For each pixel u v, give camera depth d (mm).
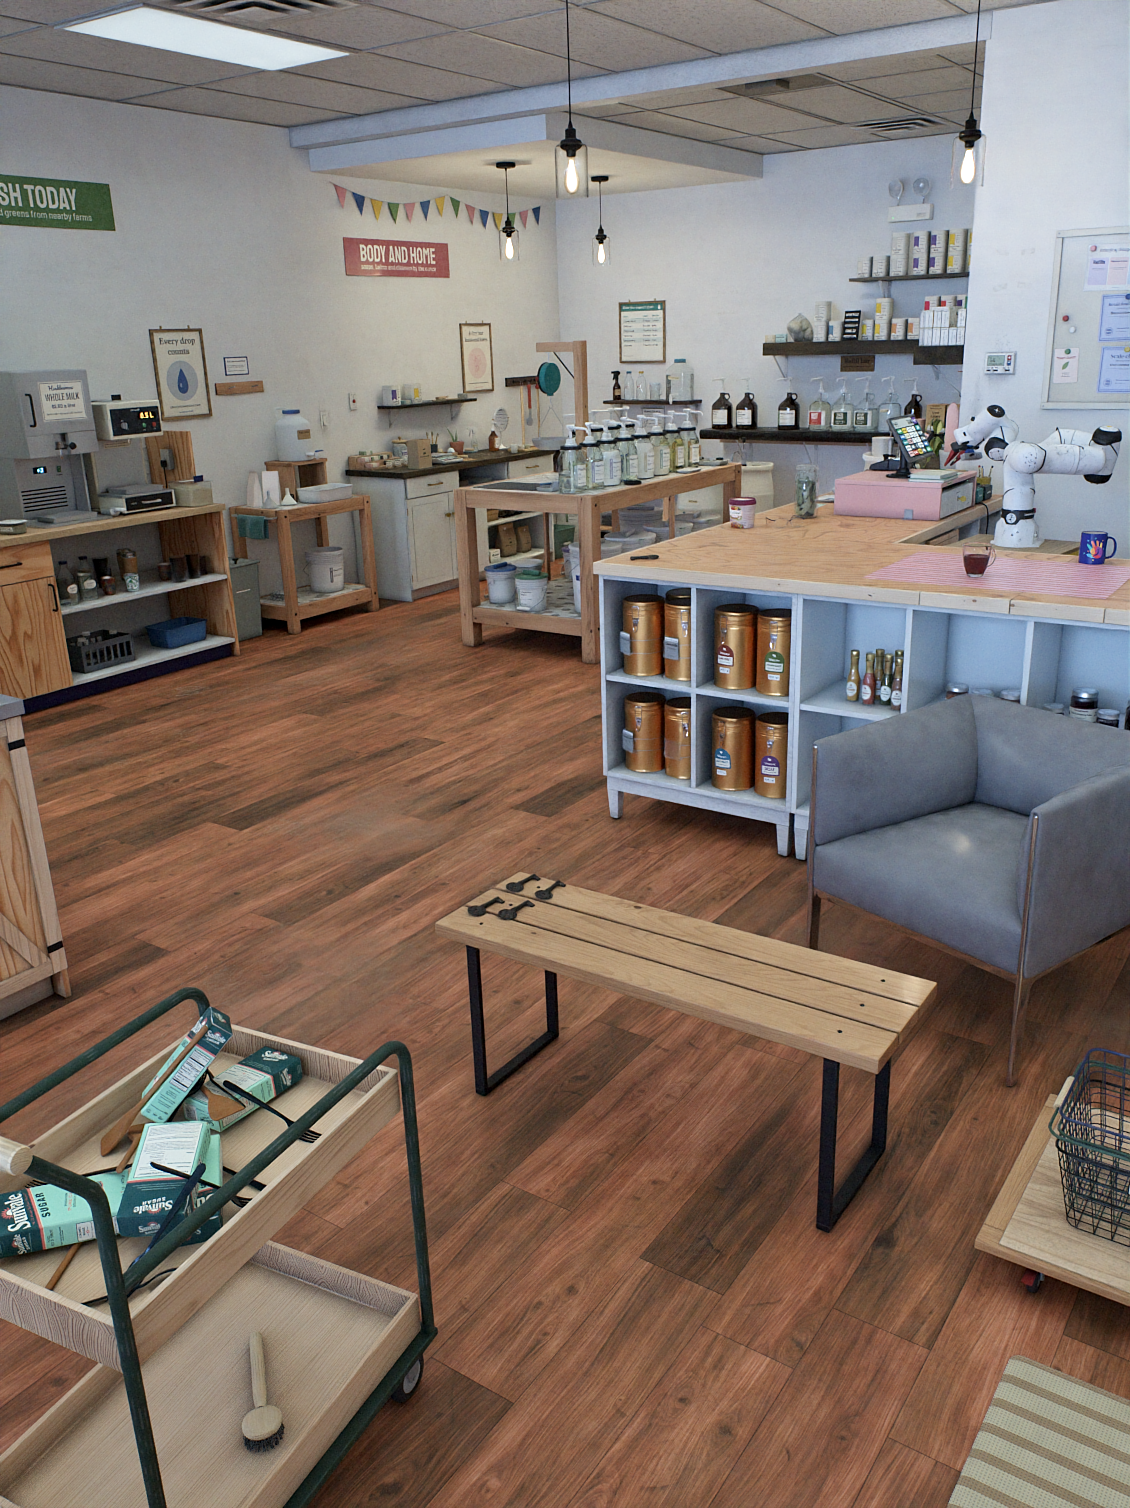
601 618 4402
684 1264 2431
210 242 7347
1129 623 3383
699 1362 2200
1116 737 3208
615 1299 2349
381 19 5161
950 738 3401
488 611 7165
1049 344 5556
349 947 3741
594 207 9854
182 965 3665
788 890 4027
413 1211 2035
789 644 4086
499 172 8205
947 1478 1964
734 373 9588
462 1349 2244
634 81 6318
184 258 7216
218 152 7291
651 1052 3148
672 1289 2369
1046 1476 1954
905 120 7812
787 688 4136
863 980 2579
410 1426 2089
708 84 6151
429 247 8897
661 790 4485
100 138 6657
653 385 10017
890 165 8491
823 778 3238
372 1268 2447
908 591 3714
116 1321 1428
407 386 8833
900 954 3597
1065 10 5167
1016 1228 2346
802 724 4101
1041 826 2726
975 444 4936
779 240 9082
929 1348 2214
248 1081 1952
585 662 6867
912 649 3801
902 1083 2987
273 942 3788
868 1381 2149
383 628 7843
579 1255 2464
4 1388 2191
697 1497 1946
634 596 4467
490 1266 2442
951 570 3994
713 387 9722
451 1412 2114
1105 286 5369
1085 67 5185
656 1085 3010
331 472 8464
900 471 5190
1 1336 2307
